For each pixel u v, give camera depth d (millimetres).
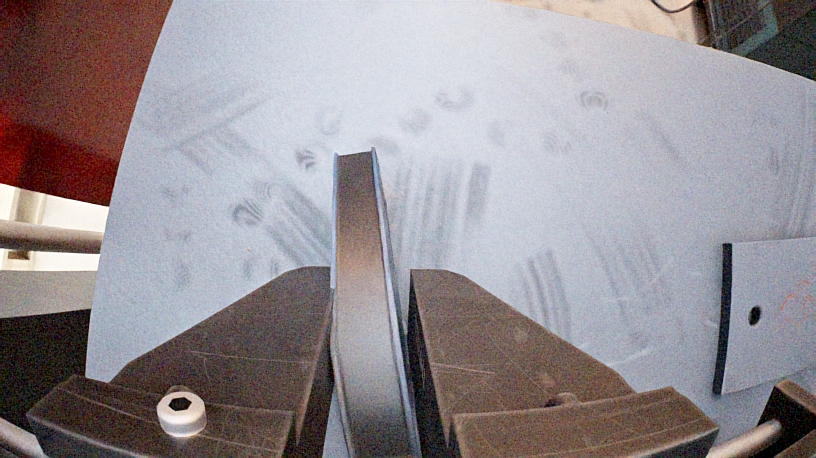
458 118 194
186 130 194
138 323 168
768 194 180
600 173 186
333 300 97
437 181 186
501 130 192
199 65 204
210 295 173
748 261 163
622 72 200
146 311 170
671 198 181
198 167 189
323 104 197
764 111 193
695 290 168
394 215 182
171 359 63
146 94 200
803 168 183
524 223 180
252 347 71
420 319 87
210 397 54
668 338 163
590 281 172
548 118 194
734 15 947
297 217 183
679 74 199
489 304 94
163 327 168
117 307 170
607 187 184
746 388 144
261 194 185
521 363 68
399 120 194
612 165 187
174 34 210
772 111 193
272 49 205
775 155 186
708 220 178
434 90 198
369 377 85
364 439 81
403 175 187
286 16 211
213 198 185
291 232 181
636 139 190
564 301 170
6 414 341
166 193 186
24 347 412
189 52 206
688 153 187
